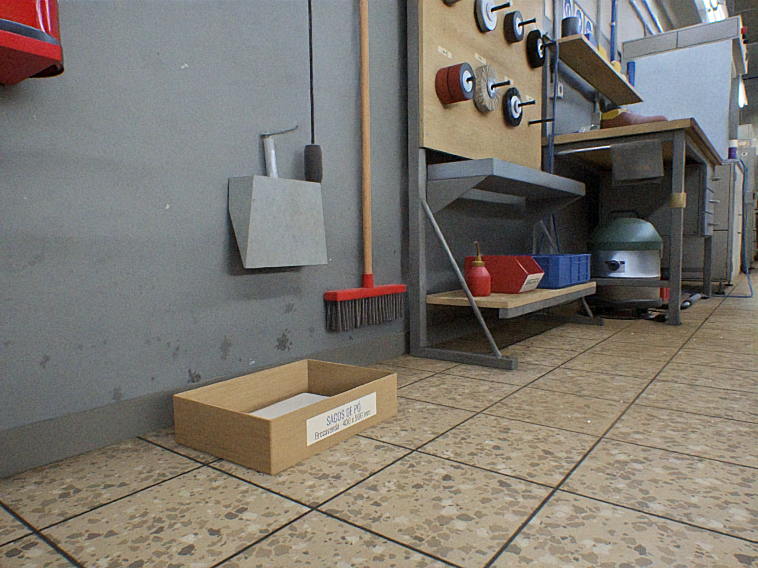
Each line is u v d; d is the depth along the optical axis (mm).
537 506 719
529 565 588
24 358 856
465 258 1858
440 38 1666
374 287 1523
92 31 922
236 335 1193
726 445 924
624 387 1299
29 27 697
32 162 856
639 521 678
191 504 737
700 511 701
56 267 890
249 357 1225
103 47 938
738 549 614
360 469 845
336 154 1440
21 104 840
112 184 959
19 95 838
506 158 2099
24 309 854
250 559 606
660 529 658
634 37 4214
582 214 3266
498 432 1002
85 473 843
